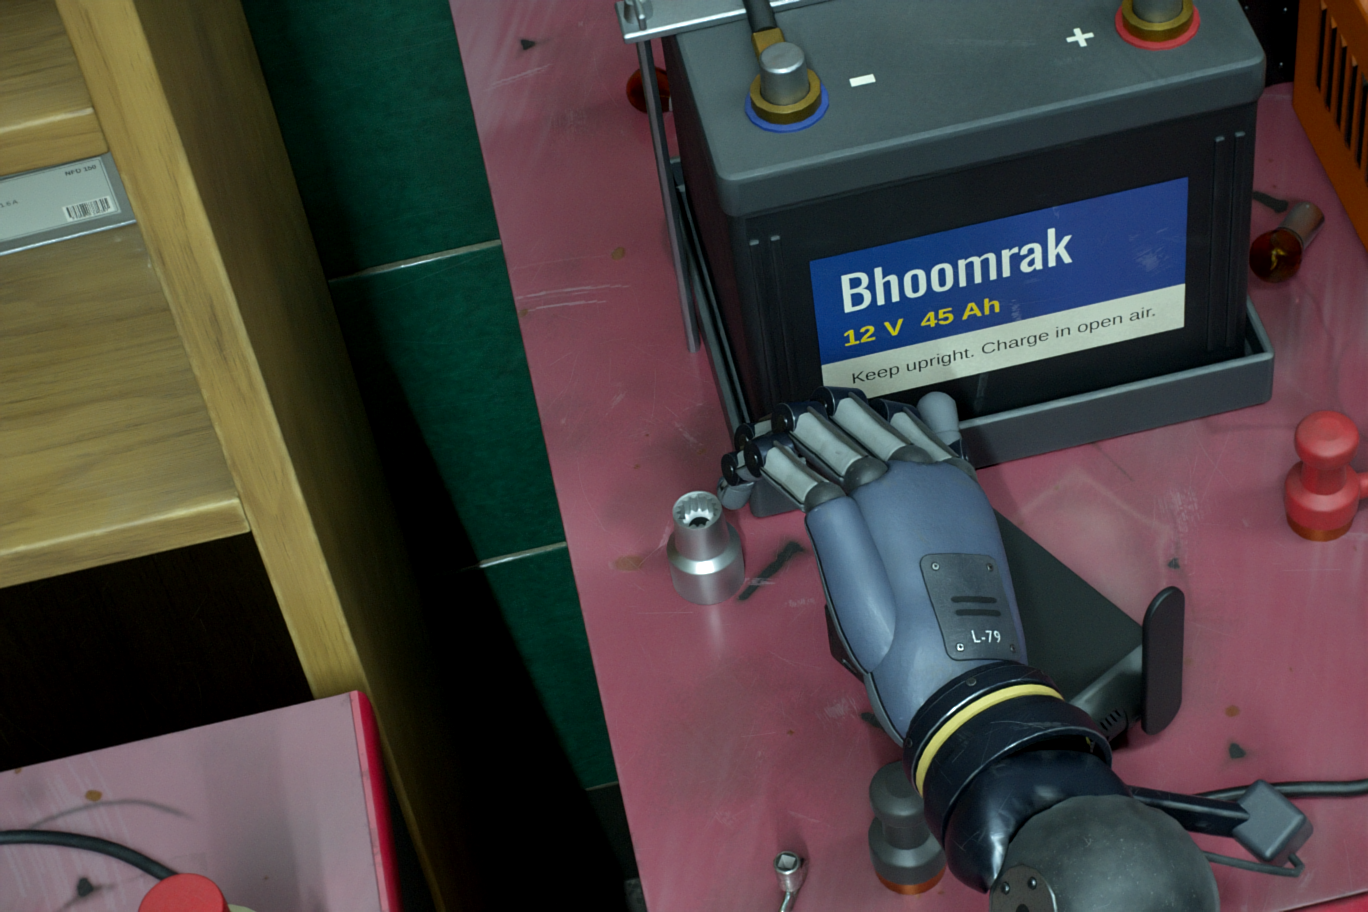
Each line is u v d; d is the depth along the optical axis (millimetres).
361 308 1567
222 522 1139
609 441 1197
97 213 1234
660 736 1094
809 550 1146
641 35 1075
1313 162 1259
